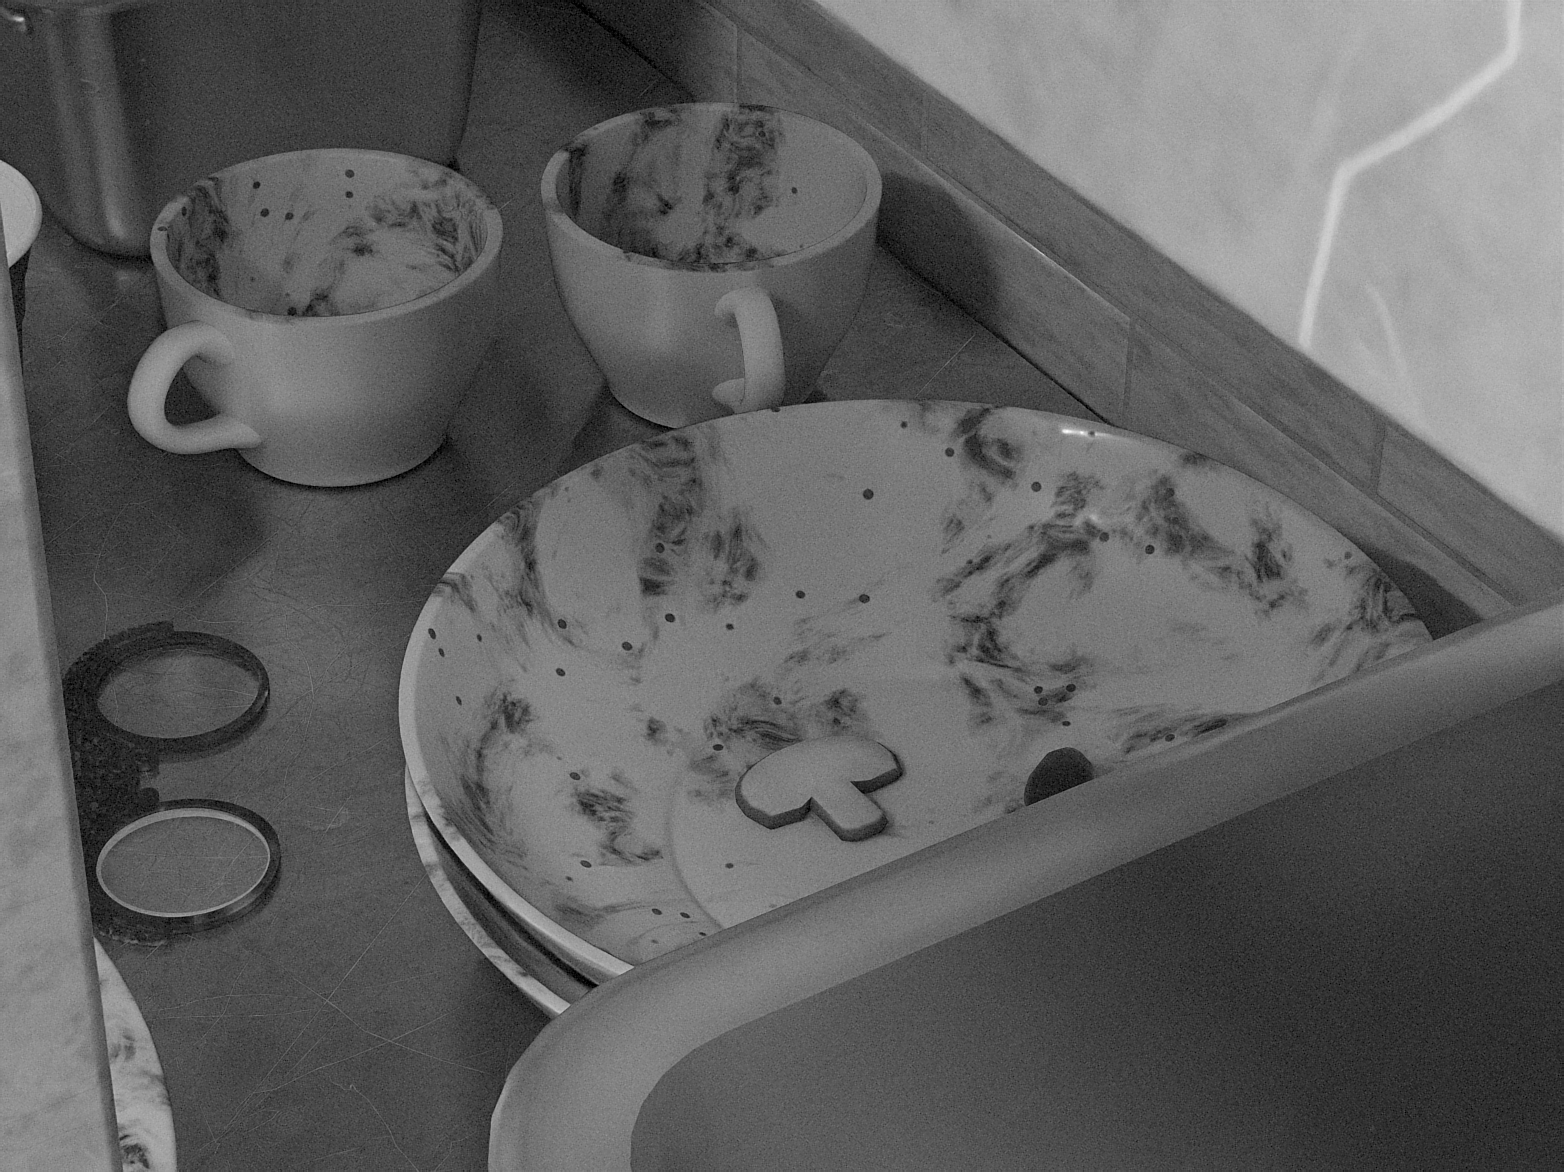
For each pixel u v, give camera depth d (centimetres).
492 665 84.0
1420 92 12.2
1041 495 89.6
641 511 88.1
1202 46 13.2
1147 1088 45.4
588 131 102.0
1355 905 46.1
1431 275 12.5
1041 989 43.6
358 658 92.6
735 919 80.7
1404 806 45.8
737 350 97.8
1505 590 90.5
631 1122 40.0
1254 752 45.1
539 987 75.7
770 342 95.0
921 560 89.5
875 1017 42.3
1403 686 46.2
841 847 82.7
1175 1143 46.1
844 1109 42.6
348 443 96.8
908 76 15.1
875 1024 42.3
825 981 41.8
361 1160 78.3
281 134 107.3
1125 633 87.7
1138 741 85.6
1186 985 45.0
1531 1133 50.2
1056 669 87.5
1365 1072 47.6
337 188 101.2
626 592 87.4
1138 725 85.9
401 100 109.0
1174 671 86.6
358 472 98.2
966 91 14.6
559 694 84.8
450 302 95.1
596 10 122.6
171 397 102.2
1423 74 12.2
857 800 83.5
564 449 100.3
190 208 98.8
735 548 89.0
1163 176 13.7
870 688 87.5
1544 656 46.8
